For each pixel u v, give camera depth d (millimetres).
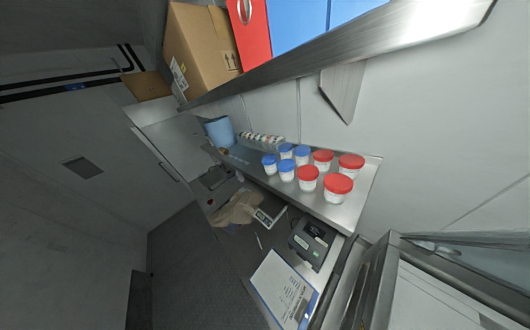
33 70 1045
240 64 426
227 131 785
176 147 1512
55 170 1344
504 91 194
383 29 88
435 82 239
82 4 817
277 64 160
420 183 350
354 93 300
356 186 336
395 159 361
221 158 722
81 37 1085
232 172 1623
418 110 276
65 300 817
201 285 1382
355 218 268
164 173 2151
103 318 924
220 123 736
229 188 1354
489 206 277
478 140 240
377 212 508
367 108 340
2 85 965
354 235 702
